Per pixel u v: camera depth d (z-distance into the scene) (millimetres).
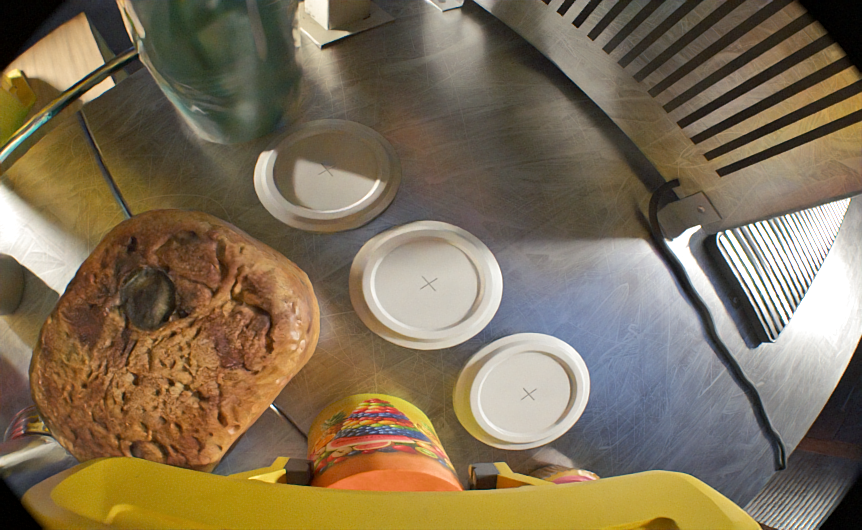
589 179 310
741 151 221
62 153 241
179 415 153
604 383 291
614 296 301
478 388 263
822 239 351
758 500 1025
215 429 155
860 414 939
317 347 261
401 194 283
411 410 246
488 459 269
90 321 152
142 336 155
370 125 286
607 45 244
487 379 268
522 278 290
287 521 89
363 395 259
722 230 287
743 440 311
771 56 148
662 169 299
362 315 262
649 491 105
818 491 818
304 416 254
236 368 160
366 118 287
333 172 268
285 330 164
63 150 241
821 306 355
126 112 255
